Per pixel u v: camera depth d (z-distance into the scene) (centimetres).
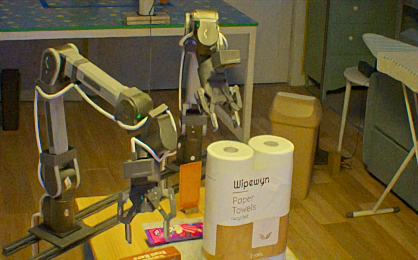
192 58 253.6
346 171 533.7
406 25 686.4
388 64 415.9
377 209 473.6
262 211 201.8
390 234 450.3
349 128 615.2
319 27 675.9
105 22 467.1
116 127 583.4
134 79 661.7
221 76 214.9
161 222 229.0
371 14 671.1
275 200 202.7
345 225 457.9
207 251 202.6
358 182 517.5
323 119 631.1
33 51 613.5
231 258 200.8
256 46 696.9
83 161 520.2
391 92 491.3
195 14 219.7
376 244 437.9
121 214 185.3
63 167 210.9
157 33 472.7
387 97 496.0
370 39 454.1
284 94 475.5
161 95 660.9
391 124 492.9
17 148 533.2
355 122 629.5
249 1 683.3
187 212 234.6
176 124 597.9
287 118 469.4
